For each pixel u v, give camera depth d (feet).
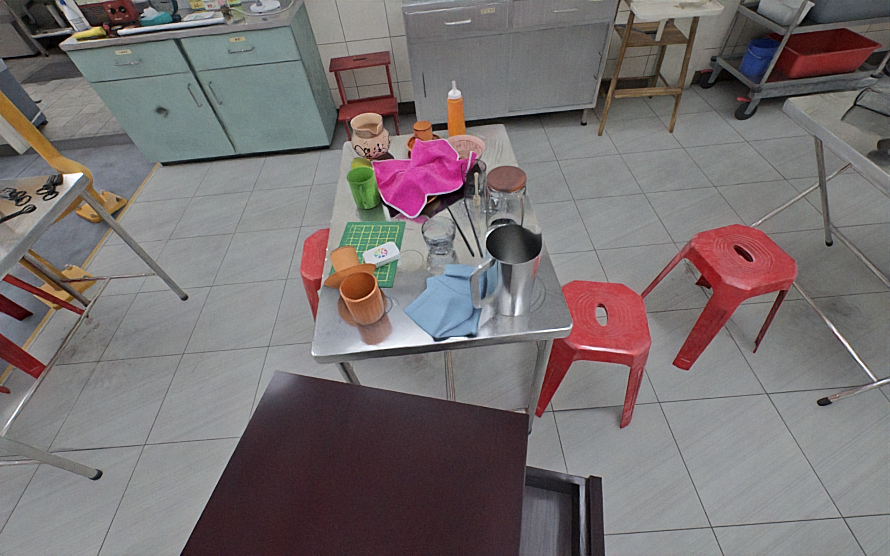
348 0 8.201
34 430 5.340
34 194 4.627
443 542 1.789
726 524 4.045
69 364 5.988
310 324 6.104
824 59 8.029
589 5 7.182
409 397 2.248
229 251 7.330
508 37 7.573
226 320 6.288
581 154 8.396
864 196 6.908
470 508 1.867
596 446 4.629
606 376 5.171
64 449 5.133
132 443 5.111
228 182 8.801
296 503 1.942
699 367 5.147
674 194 7.343
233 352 5.887
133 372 5.804
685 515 4.124
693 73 9.521
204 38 7.299
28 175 9.713
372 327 3.025
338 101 9.789
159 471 4.853
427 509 1.879
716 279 4.331
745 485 4.252
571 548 2.044
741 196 7.160
